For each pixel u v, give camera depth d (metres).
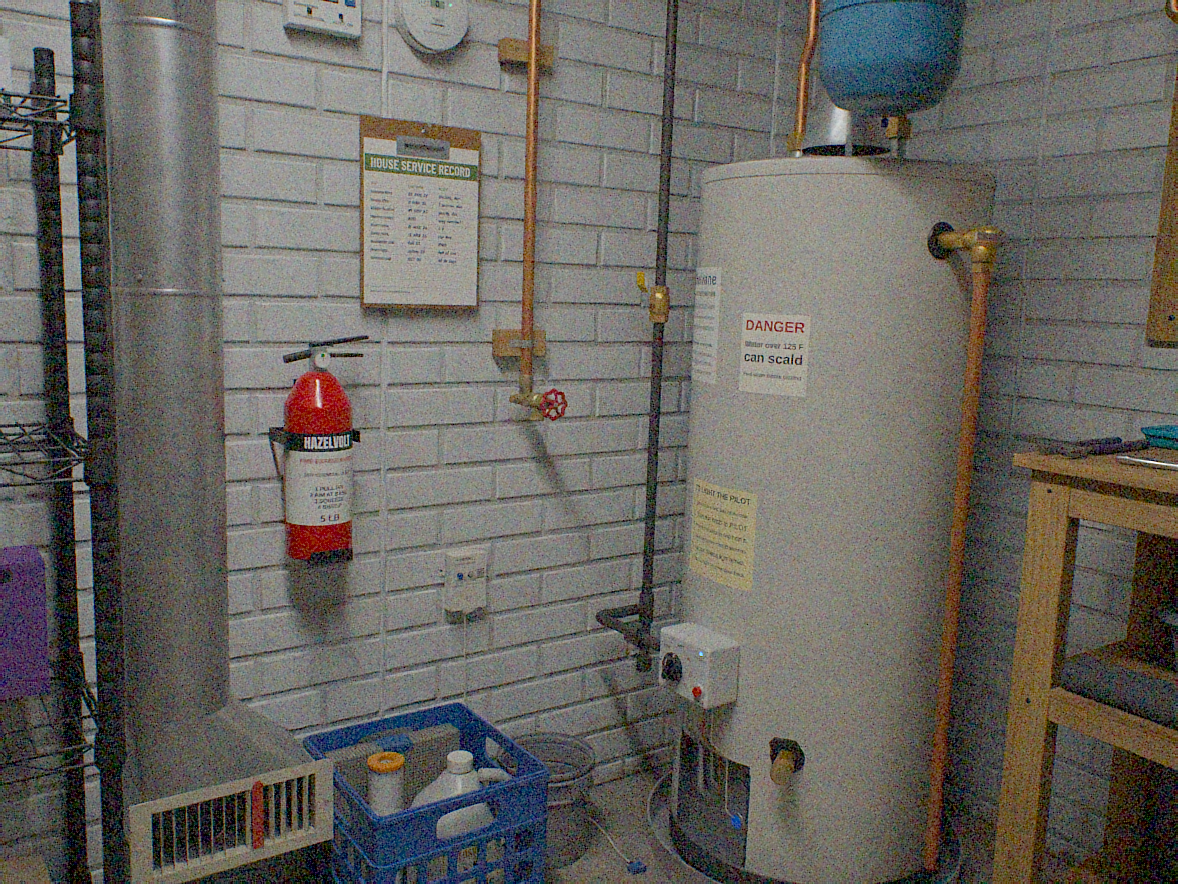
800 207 1.613
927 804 1.812
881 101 1.447
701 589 1.825
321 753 1.807
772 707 1.732
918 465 1.665
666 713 2.316
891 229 1.590
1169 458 1.553
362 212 1.715
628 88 2.014
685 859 1.945
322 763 1.634
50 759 1.577
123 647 1.615
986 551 2.086
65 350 1.468
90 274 1.186
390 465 1.834
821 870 1.748
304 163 1.673
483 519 1.961
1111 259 1.843
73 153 1.480
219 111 1.585
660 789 2.134
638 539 2.190
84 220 1.177
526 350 1.900
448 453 1.897
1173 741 1.398
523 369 1.906
